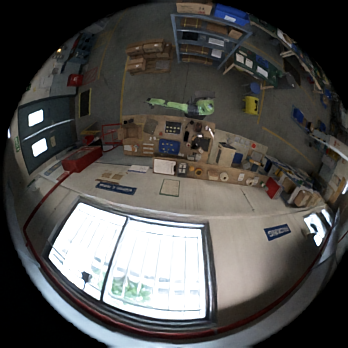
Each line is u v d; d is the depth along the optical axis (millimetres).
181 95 1844
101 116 2003
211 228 856
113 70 1243
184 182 1403
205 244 795
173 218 927
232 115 2019
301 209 1058
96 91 1516
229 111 1972
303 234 625
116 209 916
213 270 559
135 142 1571
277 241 675
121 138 1548
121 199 935
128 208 909
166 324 181
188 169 1422
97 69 1053
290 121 1678
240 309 220
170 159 1346
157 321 202
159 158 1342
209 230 854
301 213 1015
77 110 1697
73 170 1082
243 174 1404
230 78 1457
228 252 656
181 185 1339
